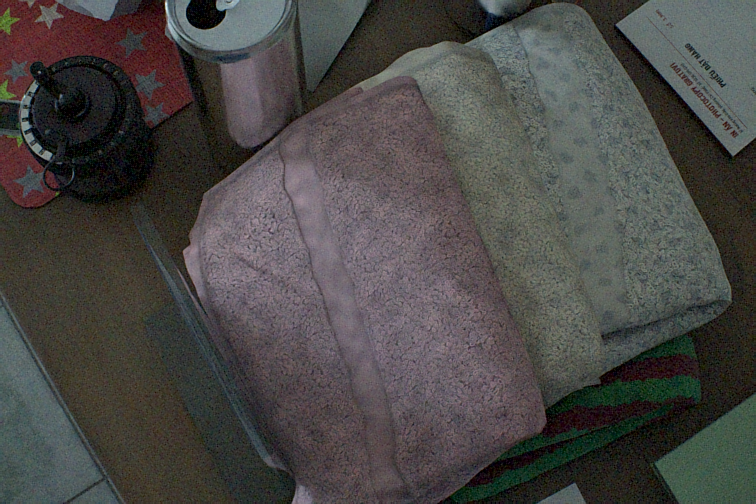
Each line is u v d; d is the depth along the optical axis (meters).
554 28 0.553
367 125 0.490
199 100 0.482
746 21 0.605
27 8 0.602
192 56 0.432
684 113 0.590
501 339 0.436
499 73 0.538
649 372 0.509
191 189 0.571
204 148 0.578
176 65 0.591
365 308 0.462
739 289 0.560
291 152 0.497
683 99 0.588
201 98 0.476
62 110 0.513
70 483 1.397
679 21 0.603
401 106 0.489
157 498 0.522
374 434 0.454
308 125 0.500
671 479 0.520
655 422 0.538
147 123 0.580
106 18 0.570
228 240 0.499
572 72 0.535
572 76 0.534
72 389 0.537
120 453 0.528
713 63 0.596
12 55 0.592
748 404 0.532
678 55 0.597
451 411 0.431
